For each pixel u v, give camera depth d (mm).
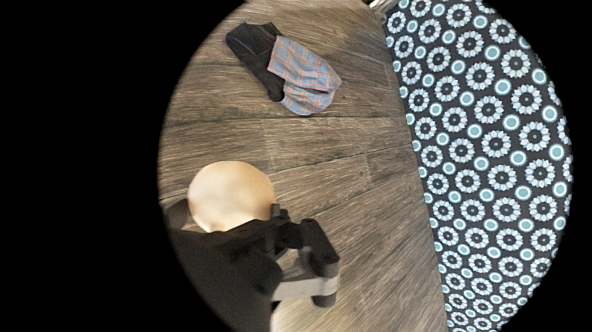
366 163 483
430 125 621
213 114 252
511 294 530
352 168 445
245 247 80
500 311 562
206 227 129
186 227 210
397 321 490
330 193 390
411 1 552
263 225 95
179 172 213
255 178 145
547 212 434
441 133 601
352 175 442
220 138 257
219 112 259
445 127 588
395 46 636
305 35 392
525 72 405
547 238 439
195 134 232
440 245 690
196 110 235
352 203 430
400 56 634
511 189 493
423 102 619
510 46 410
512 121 458
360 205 448
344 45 483
